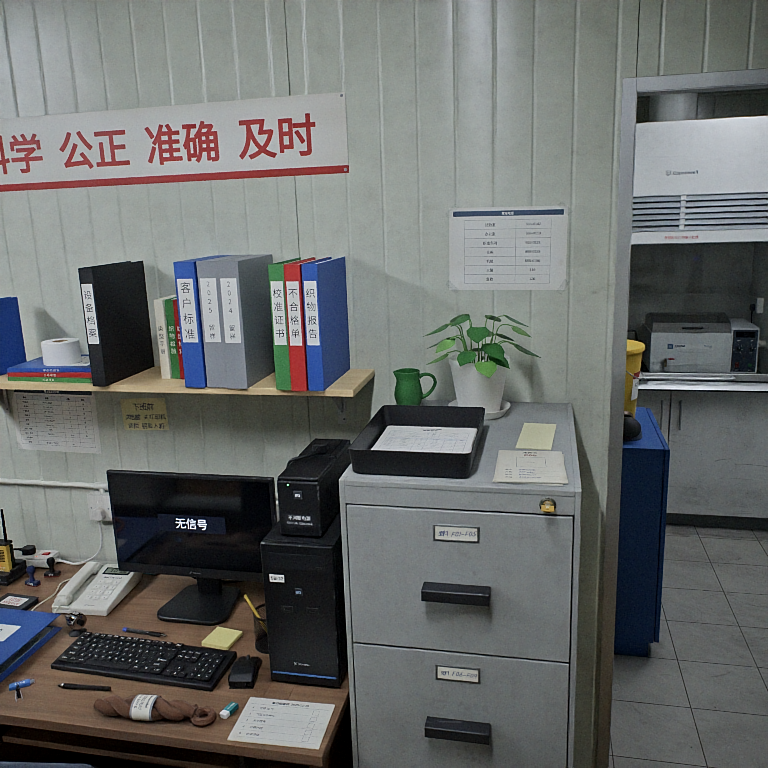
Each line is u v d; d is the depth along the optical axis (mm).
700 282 4454
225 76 1950
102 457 2307
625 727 2640
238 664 1763
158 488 2028
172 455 2252
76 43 2015
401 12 1821
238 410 2169
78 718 1650
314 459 1767
